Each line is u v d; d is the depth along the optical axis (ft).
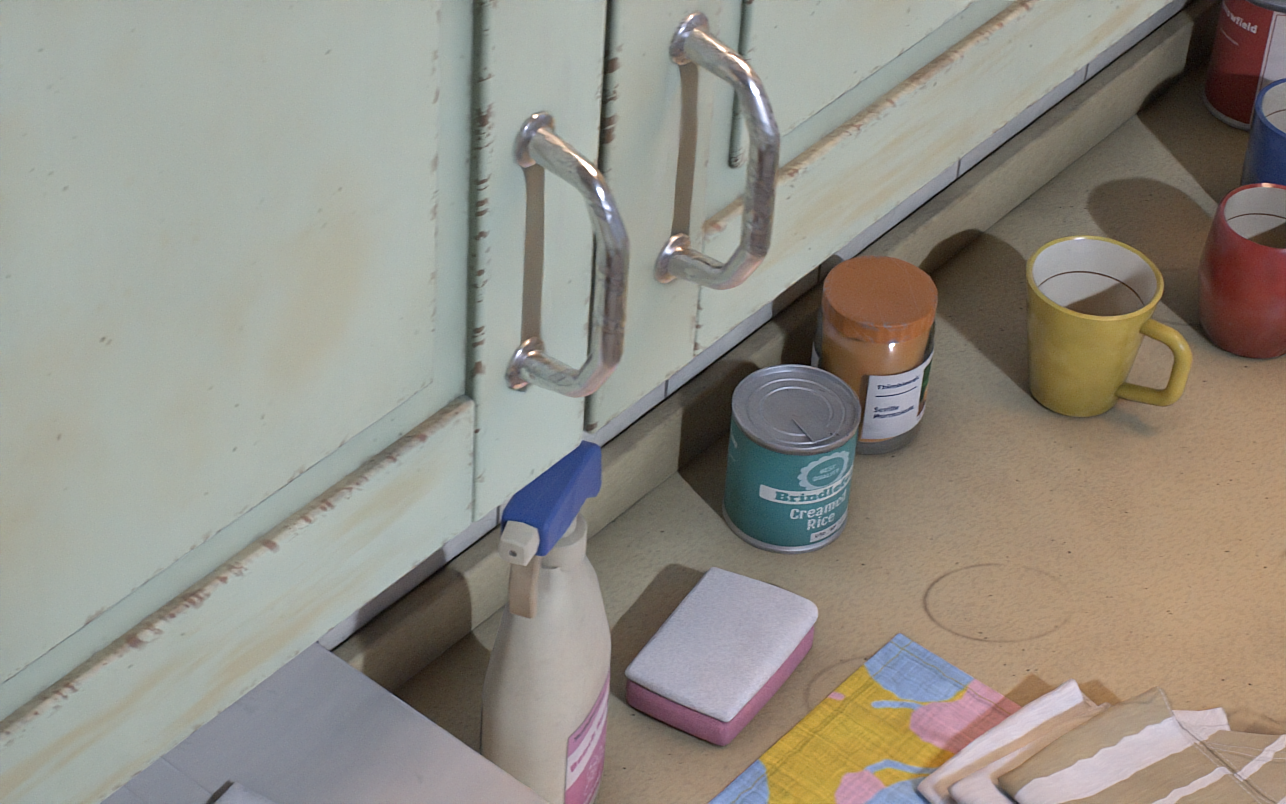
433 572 5.700
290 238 3.039
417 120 3.116
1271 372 6.459
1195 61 7.301
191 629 3.207
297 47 2.908
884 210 4.026
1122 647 5.824
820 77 3.737
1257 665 5.794
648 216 3.553
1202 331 6.559
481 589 5.771
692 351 3.788
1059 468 6.212
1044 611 5.894
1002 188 6.775
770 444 5.838
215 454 3.107
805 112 3.748
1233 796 5.431
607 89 3.371
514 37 3.172
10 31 2.593
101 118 2.735
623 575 5.946
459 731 5.622
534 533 4.856
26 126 2.663
